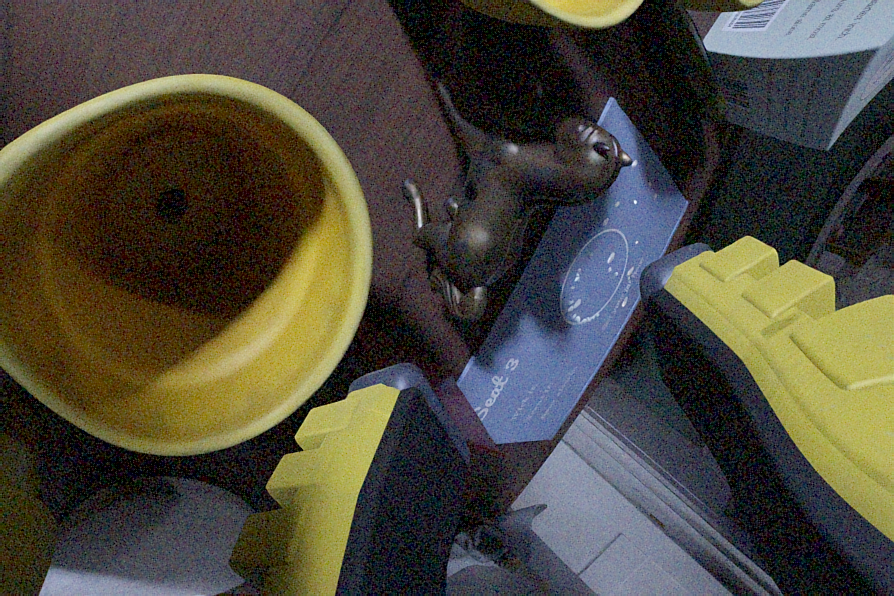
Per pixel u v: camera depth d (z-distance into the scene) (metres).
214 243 0.169
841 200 1.777
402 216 0.231
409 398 0.063
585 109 0.264
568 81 0.244
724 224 2.368
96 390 0.098
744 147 2.272
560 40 0.224
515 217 0.184
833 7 0.239
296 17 0.148
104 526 0.187
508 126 0.177
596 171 0.148
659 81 0.292
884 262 1.989
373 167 0.208
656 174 0.343
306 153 0.102
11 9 0.100
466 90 0.212
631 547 1.403
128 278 0.142
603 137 0.145
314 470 0.054
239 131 0.112
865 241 2.062
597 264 0.353
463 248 0.191
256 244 0.156
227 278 0.159
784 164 2.050
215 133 0.133
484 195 0.182
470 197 0.187
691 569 1.197
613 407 2.134
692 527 1.278
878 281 1.866
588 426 1.729
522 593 0.635
